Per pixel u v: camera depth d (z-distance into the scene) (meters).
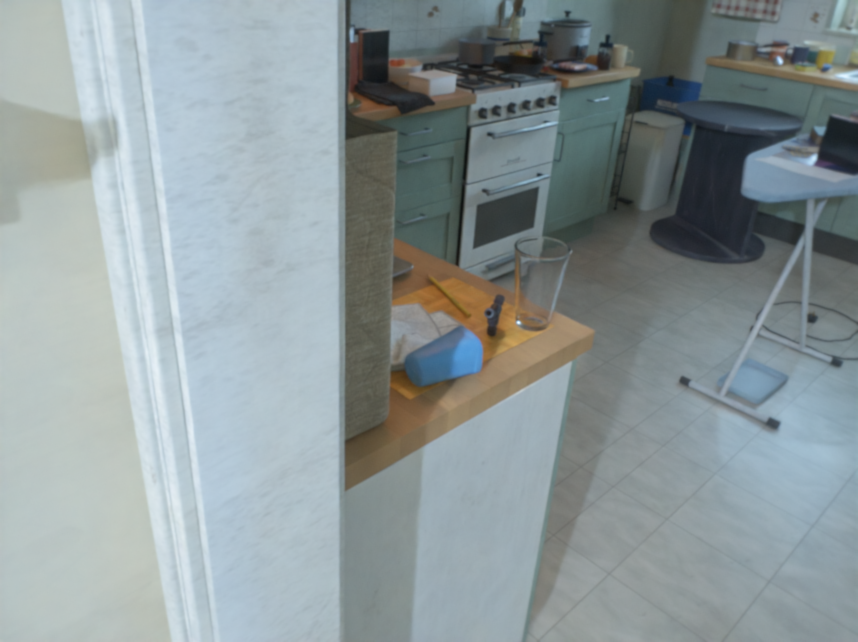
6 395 0.496
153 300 0.502
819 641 1.784
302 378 0.621
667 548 2.025
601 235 4.077
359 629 1.043
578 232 3.984
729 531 2.098
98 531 0.593
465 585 1.235
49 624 0.594
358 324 0.839
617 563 1.967
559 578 1.910
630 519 2.117
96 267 0.506
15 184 0.449
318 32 0.502
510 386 1.082
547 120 3.222
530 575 1.425
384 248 0.816
